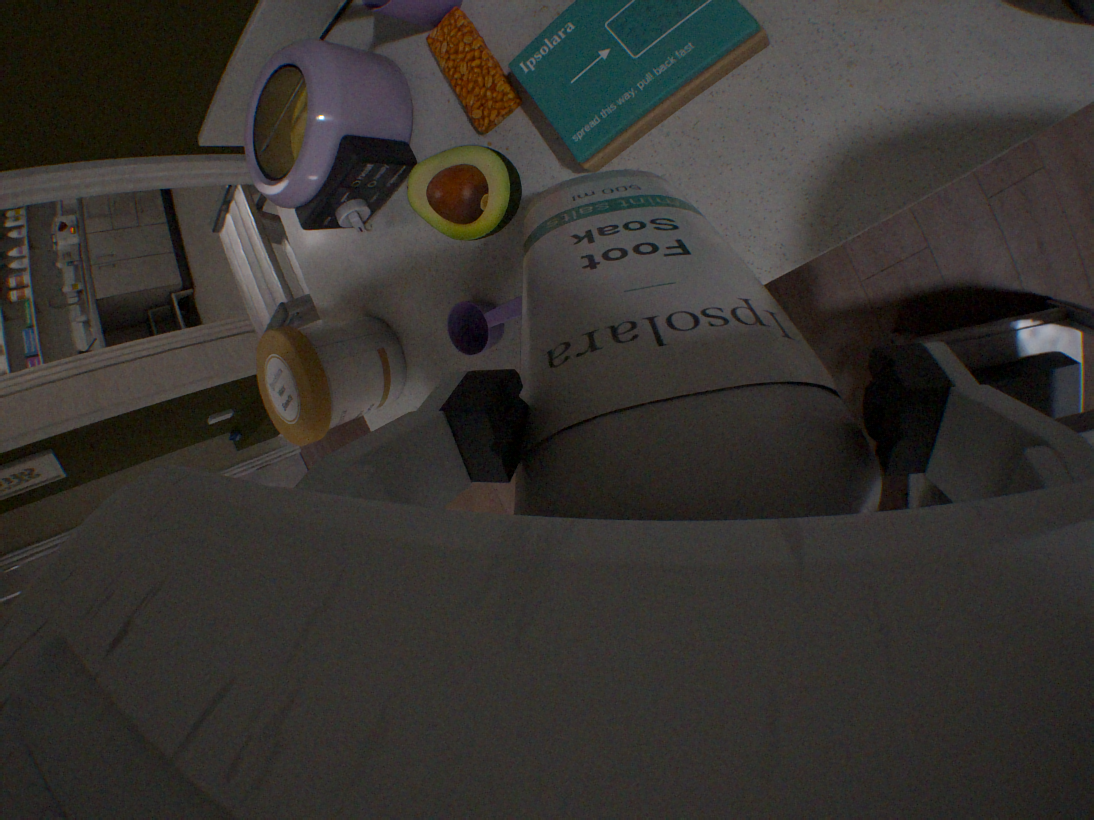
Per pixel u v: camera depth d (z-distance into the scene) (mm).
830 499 60
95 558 51
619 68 247
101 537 56
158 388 1285
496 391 86
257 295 971
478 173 315
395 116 366
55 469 1284
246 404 2038
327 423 404
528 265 156
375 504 53
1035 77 112
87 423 1112
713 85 244
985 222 638
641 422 79
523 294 146
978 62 135
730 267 115
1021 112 127
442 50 340
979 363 623
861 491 61
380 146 357
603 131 265
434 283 428
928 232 737
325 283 536
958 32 136
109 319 2959
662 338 94
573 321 111
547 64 273
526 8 301
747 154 246
